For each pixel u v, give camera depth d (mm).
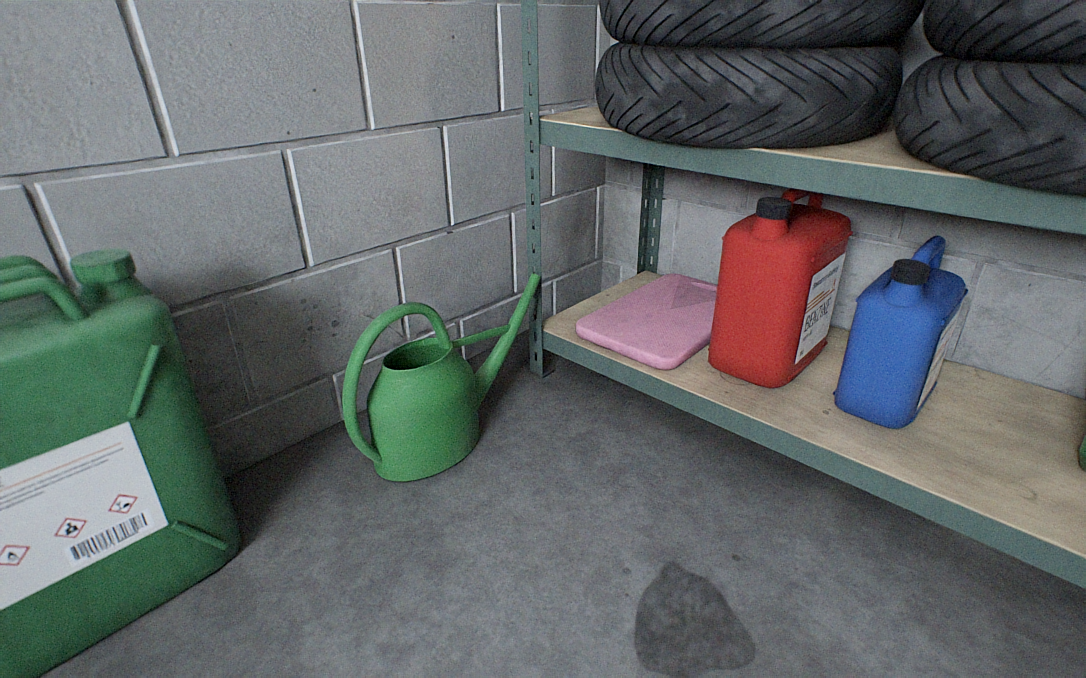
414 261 1241
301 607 846
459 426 1087
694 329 1262
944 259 1161
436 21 1116
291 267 1049
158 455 782
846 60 818
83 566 757
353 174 1083
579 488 1055
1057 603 858
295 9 932
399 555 925
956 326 1191
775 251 1005
